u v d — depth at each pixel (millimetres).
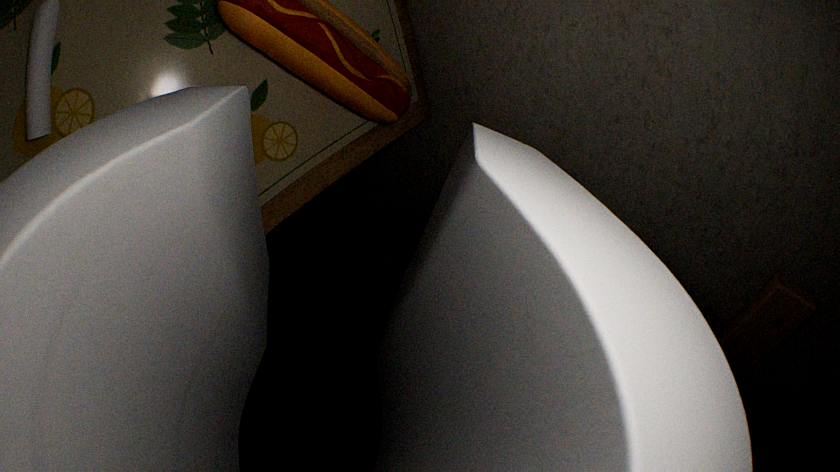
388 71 185
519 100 201
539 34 154
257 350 69
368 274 828
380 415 824
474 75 212
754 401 133
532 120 204
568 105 175
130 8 75
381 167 404
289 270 1213
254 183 62
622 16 109
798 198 67
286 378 976
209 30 113
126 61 88
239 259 51
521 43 167
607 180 188
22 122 51
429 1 187
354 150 221
